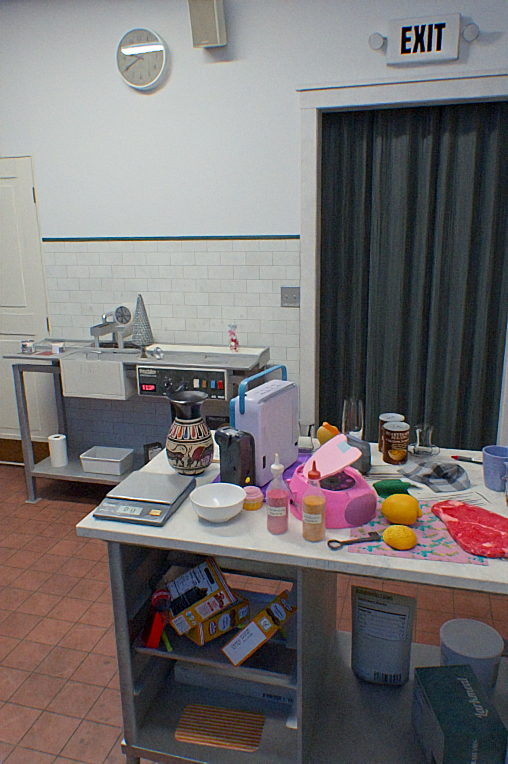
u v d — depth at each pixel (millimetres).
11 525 3439
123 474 3594
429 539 1425
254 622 1539
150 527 1509
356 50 3022
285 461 1805
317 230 3317
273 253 3393
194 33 3056
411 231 3404
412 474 1775
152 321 3701
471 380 3512
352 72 3052
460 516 1487
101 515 1546
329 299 3605
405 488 1683
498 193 3216
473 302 3423
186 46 3238
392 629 1903
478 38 2868
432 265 3441
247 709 1857
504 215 3262
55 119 3542
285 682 1879
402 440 1830
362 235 3448
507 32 2831
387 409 3662
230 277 3496
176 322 3659
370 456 1779
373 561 1341
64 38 3407
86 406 3986
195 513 1576
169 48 3265
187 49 3241
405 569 1311
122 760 1928
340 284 3541
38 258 3805
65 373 3388
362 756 1688
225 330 3587
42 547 3200
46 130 3575
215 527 1503
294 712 1635
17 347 4018
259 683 1885
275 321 3490
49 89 3506
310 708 1706
